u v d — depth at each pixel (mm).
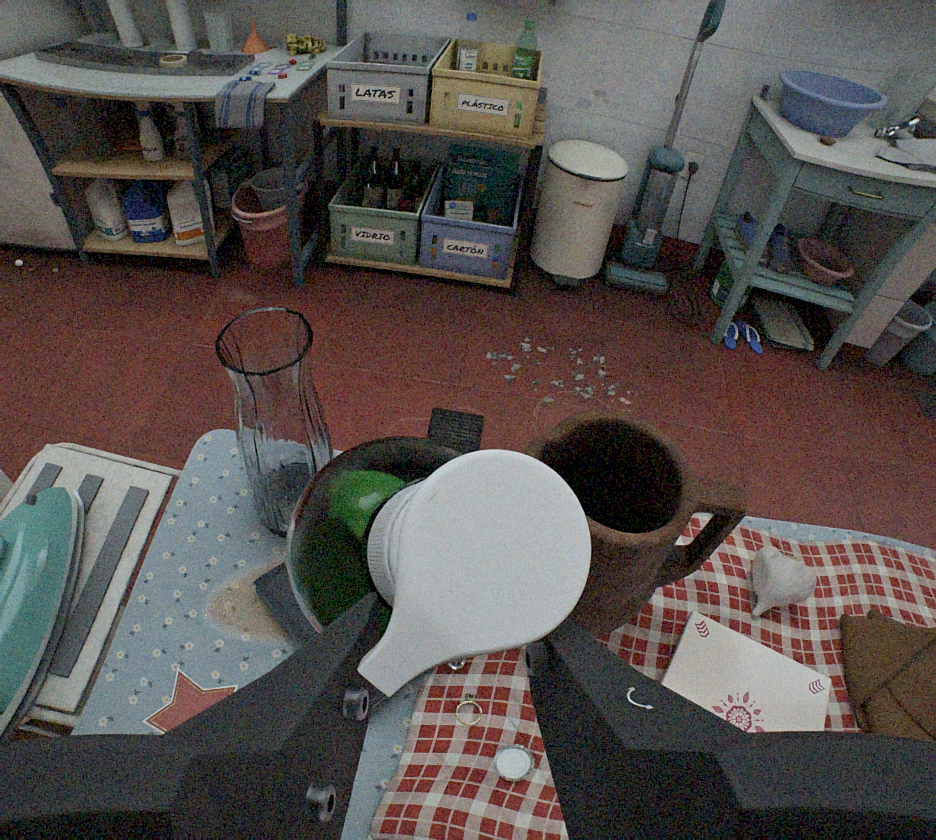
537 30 1769
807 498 1661
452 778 396
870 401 1983
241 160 2150
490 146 2159
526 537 95
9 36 1628
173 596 468
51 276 2058
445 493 93
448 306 2064
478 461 95
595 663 88
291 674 84
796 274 1940
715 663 447
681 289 2276
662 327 2105
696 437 1781
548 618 93
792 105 1594
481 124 1662
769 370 2023
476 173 2204
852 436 1852
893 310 1893
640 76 1832
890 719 425
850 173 1480
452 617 89
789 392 1960
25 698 394
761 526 564
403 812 375
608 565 359
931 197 1491
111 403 1672
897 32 1608
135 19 1754
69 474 542
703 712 70
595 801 74
